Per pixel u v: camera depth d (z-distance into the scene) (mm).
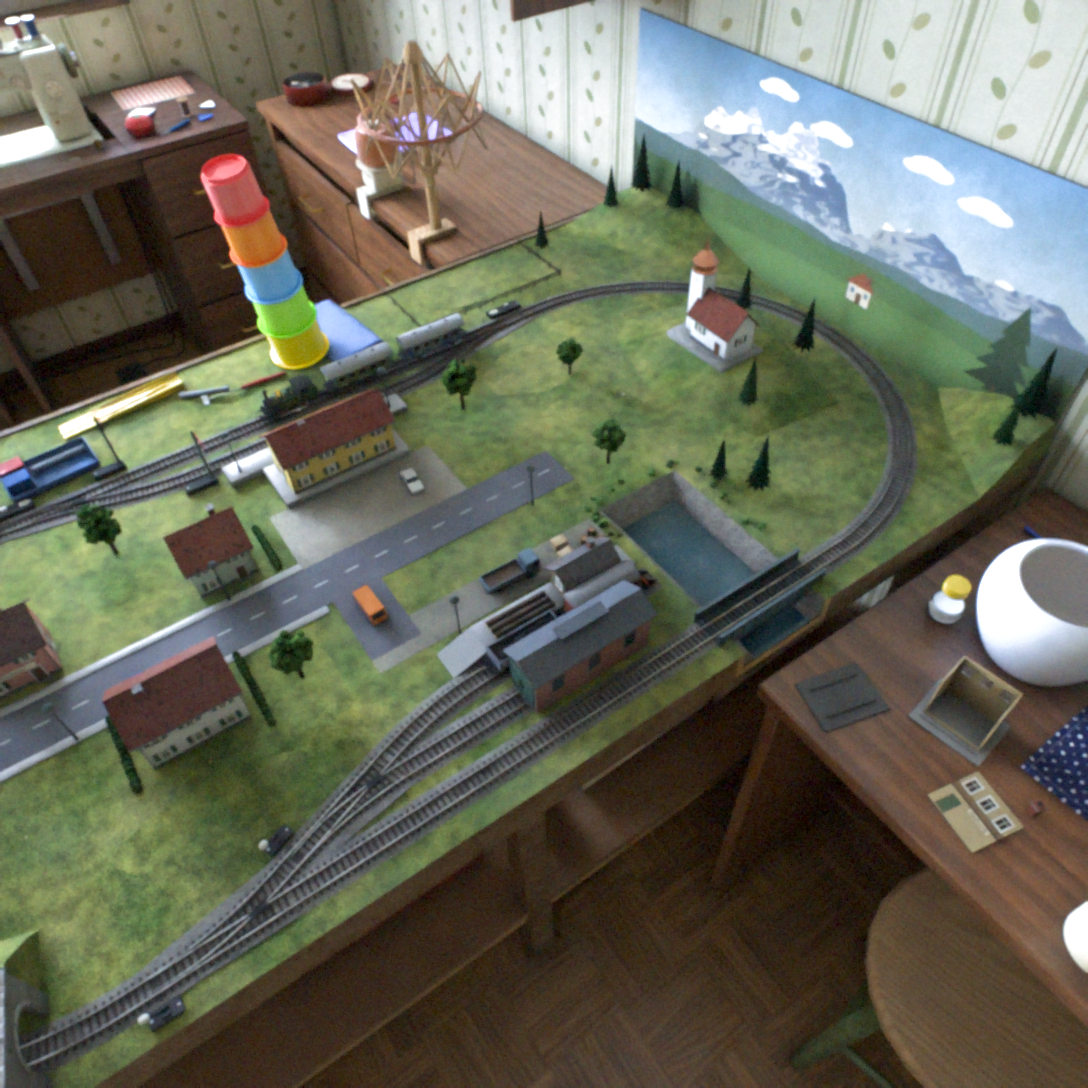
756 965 1530
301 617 1084
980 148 1123
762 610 1044
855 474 1227
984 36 1061
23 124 2252
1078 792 947
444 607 1088
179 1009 782
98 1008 788
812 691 1044
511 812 910
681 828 1702
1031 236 1119
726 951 1547
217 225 2359
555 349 1449
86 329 2770
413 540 1166
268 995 840
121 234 2632
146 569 1147
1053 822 929
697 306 1351
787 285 1527
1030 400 1194
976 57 1080
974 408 1275
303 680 1021
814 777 1481
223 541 1083
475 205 1798
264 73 2605
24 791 936
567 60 1770
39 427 1353
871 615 1121
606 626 971
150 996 793
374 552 1154
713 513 1194
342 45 2672
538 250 1668
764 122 1404
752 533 1157
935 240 1239
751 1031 1460
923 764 979
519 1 1447
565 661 946
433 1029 1477
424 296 1570
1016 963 1105
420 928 1353
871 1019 1172
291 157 2175
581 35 1697
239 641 1062
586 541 1066
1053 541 1031
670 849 1674
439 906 1375
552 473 1246
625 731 963
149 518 1211
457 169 1534
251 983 801
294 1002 1287
